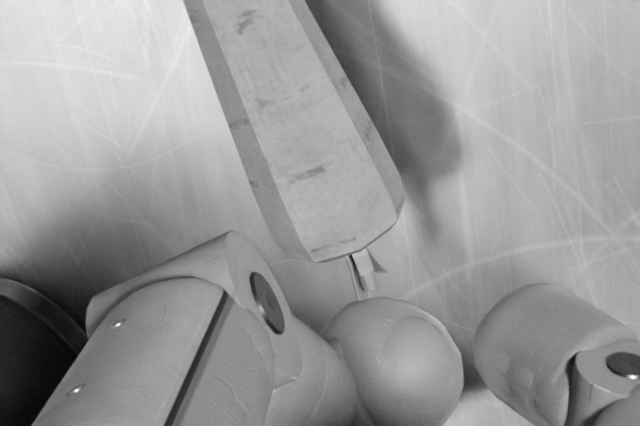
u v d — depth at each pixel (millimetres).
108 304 157
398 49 279
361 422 186
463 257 305
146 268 372
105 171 356
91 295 395
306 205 278
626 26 246
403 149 295
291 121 271
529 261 295
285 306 168
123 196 358
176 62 316
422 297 320
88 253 383
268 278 166
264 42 266
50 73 343
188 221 350
